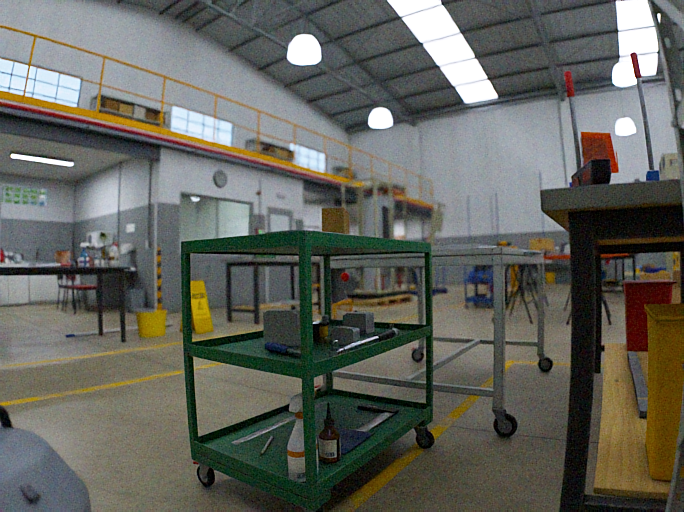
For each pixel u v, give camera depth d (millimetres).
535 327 4438
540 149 14462
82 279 8501
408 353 3387
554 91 13869
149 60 10588
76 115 5456
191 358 1232
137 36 10213
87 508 532
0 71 7276
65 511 476
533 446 1467
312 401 966
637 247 2301
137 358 3141
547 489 1136
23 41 7591
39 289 7718
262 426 1423
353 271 1999
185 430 1707
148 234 6820
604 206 736
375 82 14878
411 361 3089
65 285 6662
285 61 13821
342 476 1054
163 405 2030
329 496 1003
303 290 971
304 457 1024
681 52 10526
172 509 1067
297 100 16056
